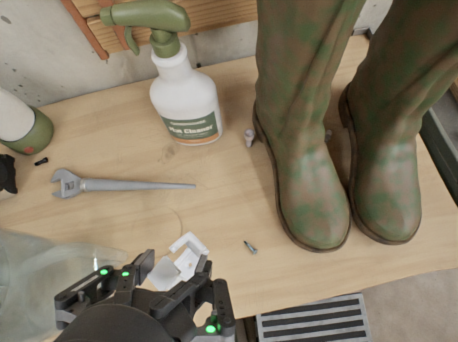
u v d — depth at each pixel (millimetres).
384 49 326
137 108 540
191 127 435
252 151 489
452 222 421
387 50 320
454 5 242
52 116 551
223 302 202
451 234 415
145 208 470
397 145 382
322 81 283
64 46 451
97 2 346
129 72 543
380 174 394
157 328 150
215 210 458
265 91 365
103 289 236
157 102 384
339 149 477
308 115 325
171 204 468
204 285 231
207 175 481
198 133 455
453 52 261
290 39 242
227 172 480
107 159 507
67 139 529
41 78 503
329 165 400
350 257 417
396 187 390
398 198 386
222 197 465
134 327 141
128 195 480
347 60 539
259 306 405
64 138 531
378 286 1216
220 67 557
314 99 309
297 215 400
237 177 475
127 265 243
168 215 462
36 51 448
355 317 986
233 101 527
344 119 476
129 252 447
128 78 558
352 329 973
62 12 397
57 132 537
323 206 392
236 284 418
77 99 560
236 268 425
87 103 554
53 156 519
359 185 420
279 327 998
